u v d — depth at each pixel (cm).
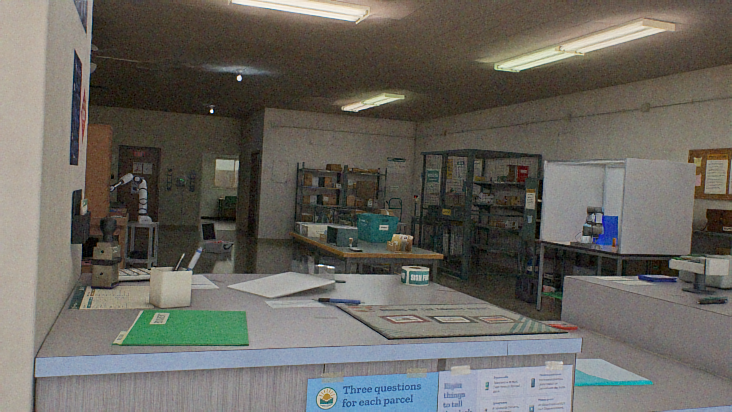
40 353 105.0
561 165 773.8
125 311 140.0
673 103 790.5
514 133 1124.9
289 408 119.8
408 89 1032.1
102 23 695.1
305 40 719.3
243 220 1611.4
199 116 1656.4
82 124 168.3
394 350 124.7
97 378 108.0
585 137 945.8
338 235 615.9
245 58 847.2
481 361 133.6
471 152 997.8
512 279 1039.6
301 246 1379.2
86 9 164.8
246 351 114.7
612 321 222.2
